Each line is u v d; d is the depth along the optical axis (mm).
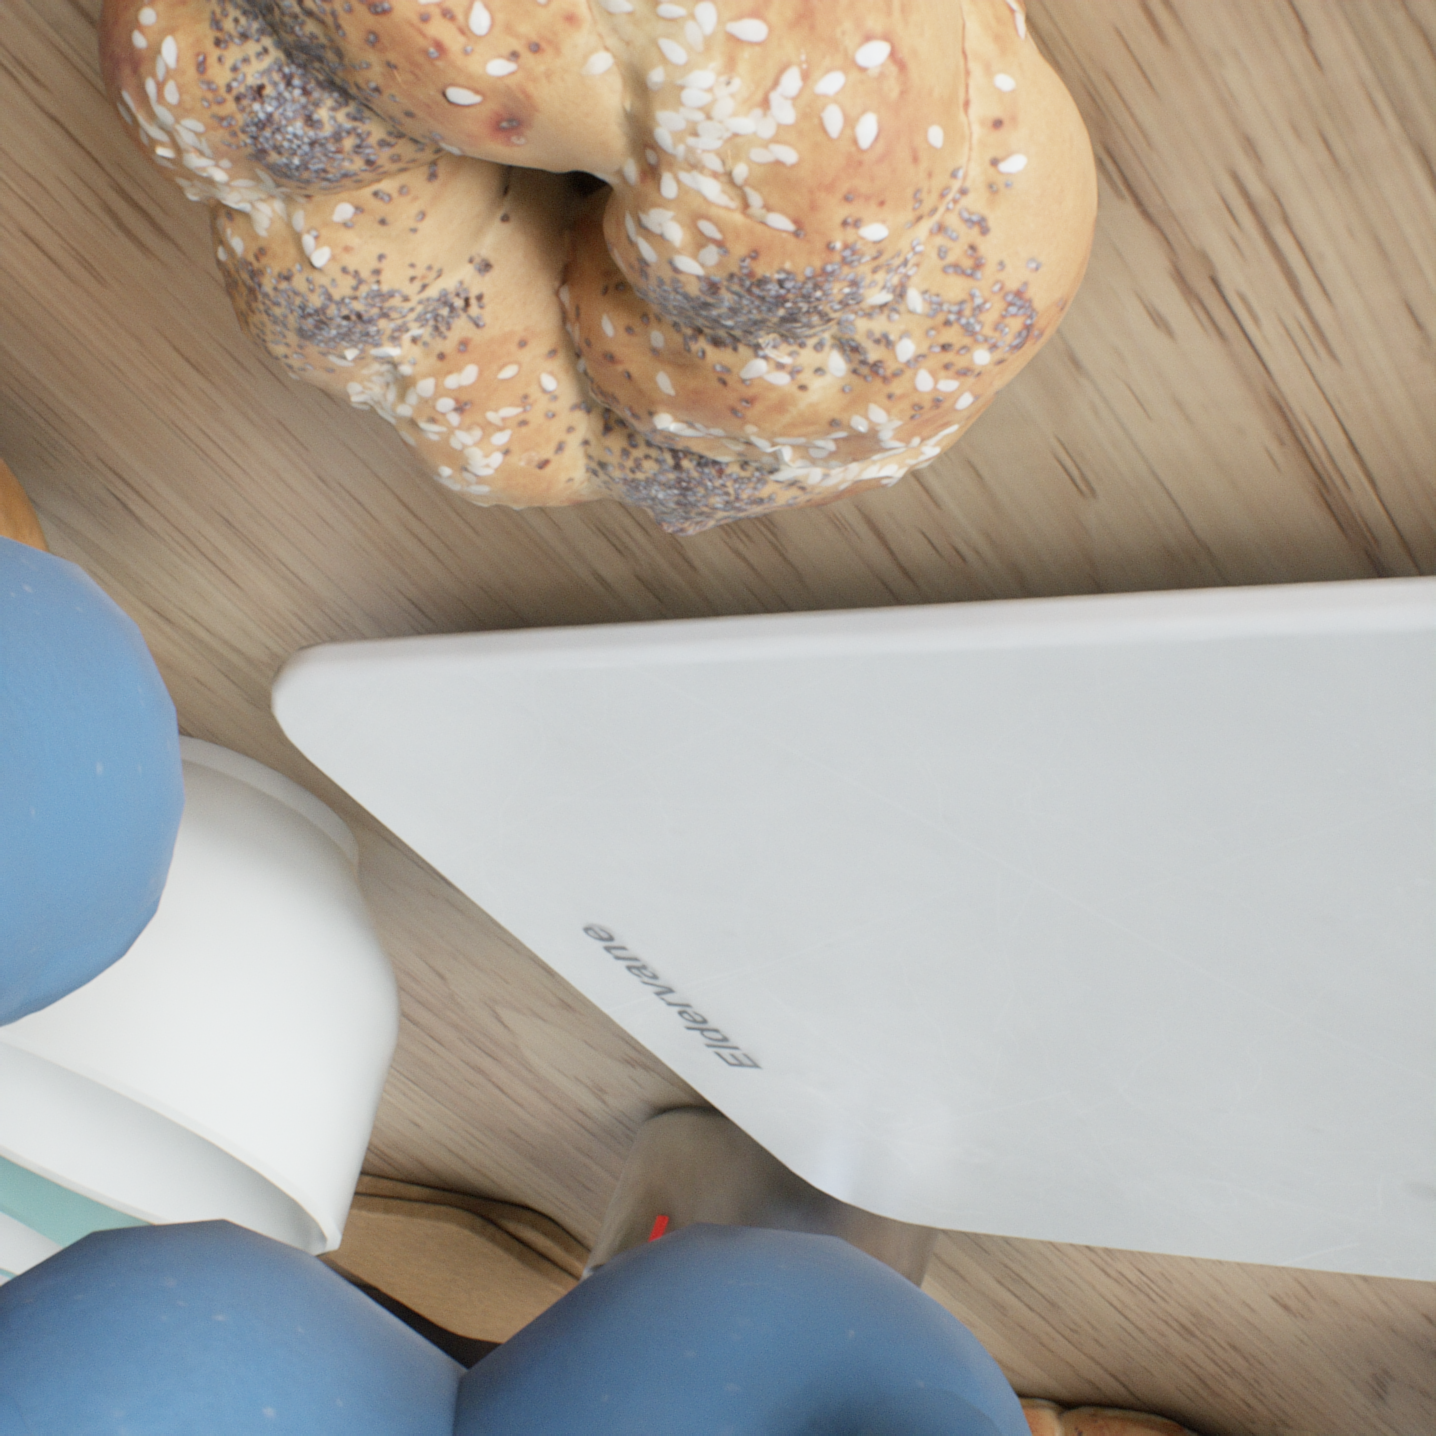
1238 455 235
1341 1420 501
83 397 305
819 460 213
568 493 237
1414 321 210
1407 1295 421
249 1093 353
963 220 189
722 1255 78
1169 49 192
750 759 286
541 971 427
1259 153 199
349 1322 78
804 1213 441
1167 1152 349
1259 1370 489
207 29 192
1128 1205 374
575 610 309
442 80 182
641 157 186
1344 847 256
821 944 326
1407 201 197
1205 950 289
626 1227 451
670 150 182
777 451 214
